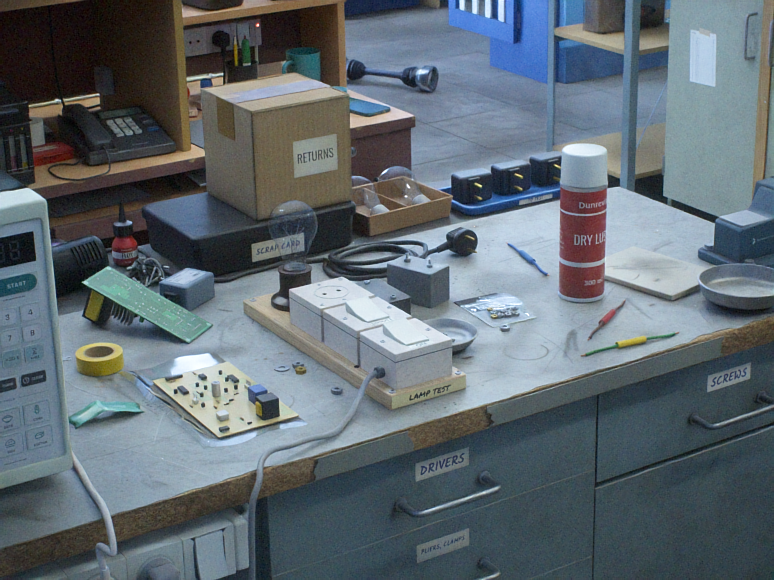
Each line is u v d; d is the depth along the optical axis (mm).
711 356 1964
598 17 5043
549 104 5239
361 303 1903
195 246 2169
